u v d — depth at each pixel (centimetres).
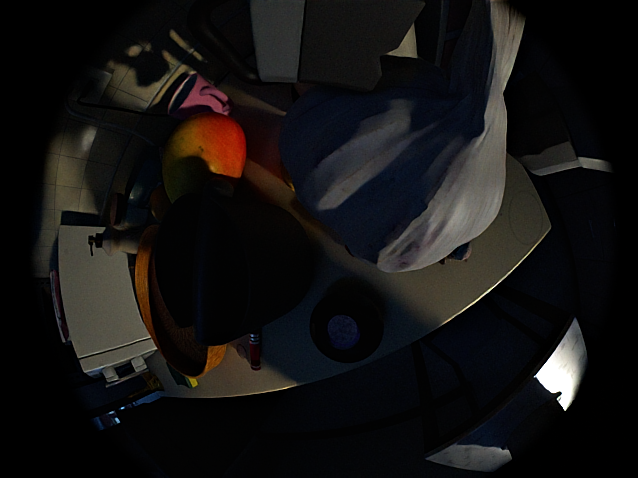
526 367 16.6
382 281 20.9
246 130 27.0
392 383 102.8
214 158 18.6
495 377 78.8
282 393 114.1
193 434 50.6
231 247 25.4
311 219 23.5
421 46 19.5
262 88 26.6
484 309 62.8
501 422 13.8
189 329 30.3
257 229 14.6
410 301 19.9
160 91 23.8
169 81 23.3
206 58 24.3
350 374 111.4
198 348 29.8
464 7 8.2
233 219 12.9
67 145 11.6
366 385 107.9
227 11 16.8
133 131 22.3
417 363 55.0
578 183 36.6
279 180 24.9
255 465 82.0
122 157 28.5
